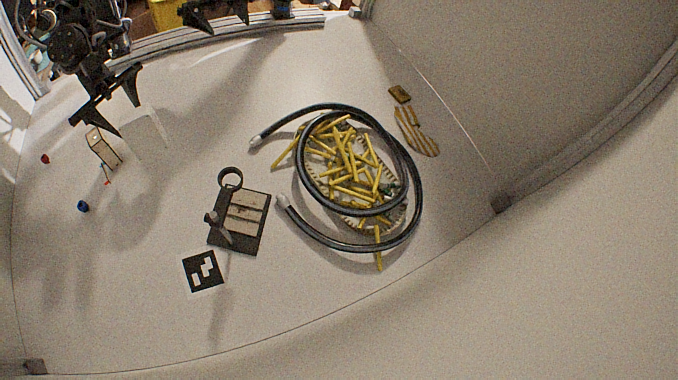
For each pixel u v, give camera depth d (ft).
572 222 0.457
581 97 1.135
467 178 2.014
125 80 1.080
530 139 1.649
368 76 2.377
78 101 1.644
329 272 1.465
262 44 2.351
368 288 1.455
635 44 0.597
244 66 2.152
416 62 2.588
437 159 2.042
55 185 1.260
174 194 1.495
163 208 1.434
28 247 0.963
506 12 1.437
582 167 0.952
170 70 1.993
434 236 1.700
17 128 1.192
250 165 1.702
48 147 1.366
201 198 1.524
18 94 1.178
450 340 0.345
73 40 0.708
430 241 1.676
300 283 1.402
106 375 0.747
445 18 2.009
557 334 0.171
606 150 0.780
